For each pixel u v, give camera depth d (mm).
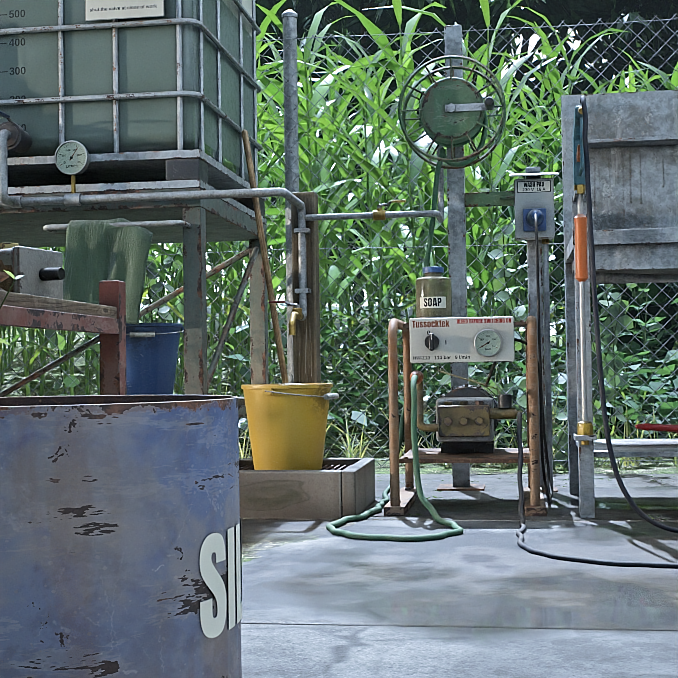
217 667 991
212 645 984
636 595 2142
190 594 960
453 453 3605
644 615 1972
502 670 1639
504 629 1883
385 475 4608
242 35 4354
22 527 887
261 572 2445
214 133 3960
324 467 3691
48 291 2055
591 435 3165
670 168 3832
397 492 3386
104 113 3749
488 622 1936
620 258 3261
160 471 939
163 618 937
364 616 1998
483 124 3860
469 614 2001
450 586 2257
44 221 3975
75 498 898
